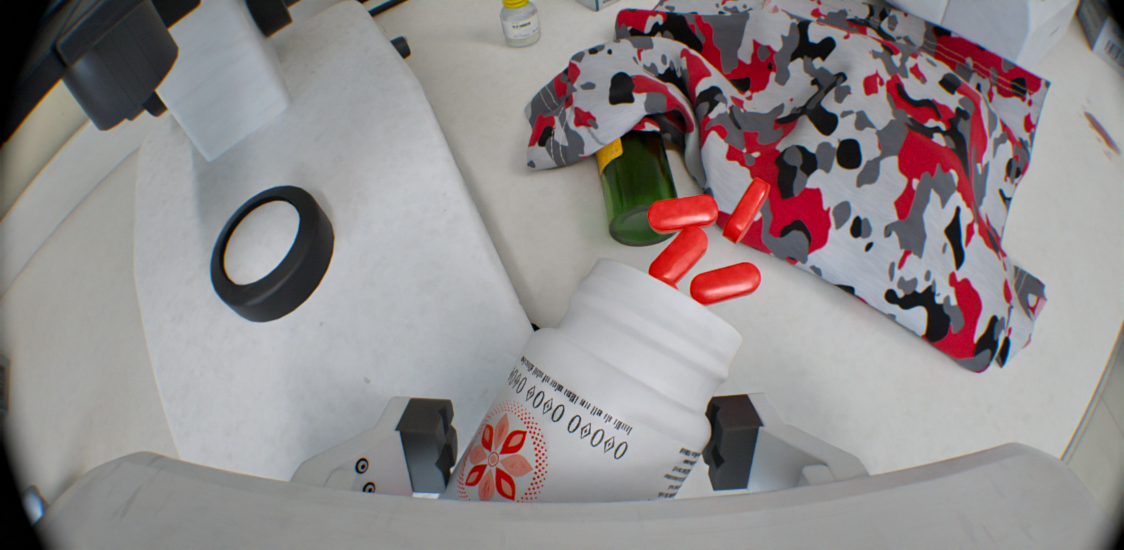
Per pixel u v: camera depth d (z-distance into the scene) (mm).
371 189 225
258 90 245
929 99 245
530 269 256
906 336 220
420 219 214
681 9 347
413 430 112
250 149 253
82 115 308
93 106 100
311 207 203
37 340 273
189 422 178
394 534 70
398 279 201
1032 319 203
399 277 201
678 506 77
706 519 73
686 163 268
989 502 65
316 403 179
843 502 73
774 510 74
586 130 249
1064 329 207
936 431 197
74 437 228
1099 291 212
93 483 62
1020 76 253
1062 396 190
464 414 173
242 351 192
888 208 211
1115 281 213
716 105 247
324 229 205
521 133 301
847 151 224
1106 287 212
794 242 223
